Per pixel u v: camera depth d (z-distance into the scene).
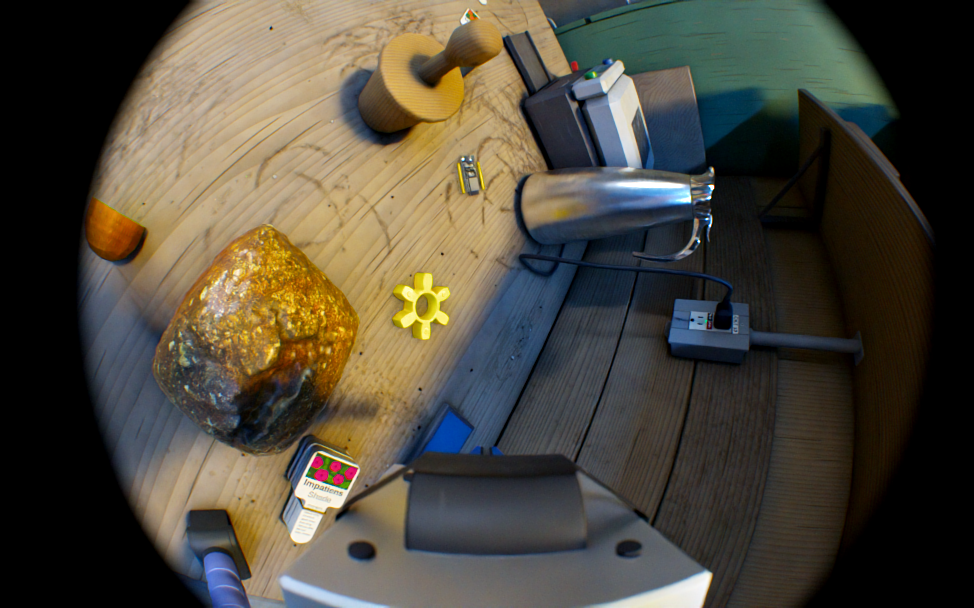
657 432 0.362
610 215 0.388
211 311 0.121
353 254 0.269
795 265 0.406
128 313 0.097
